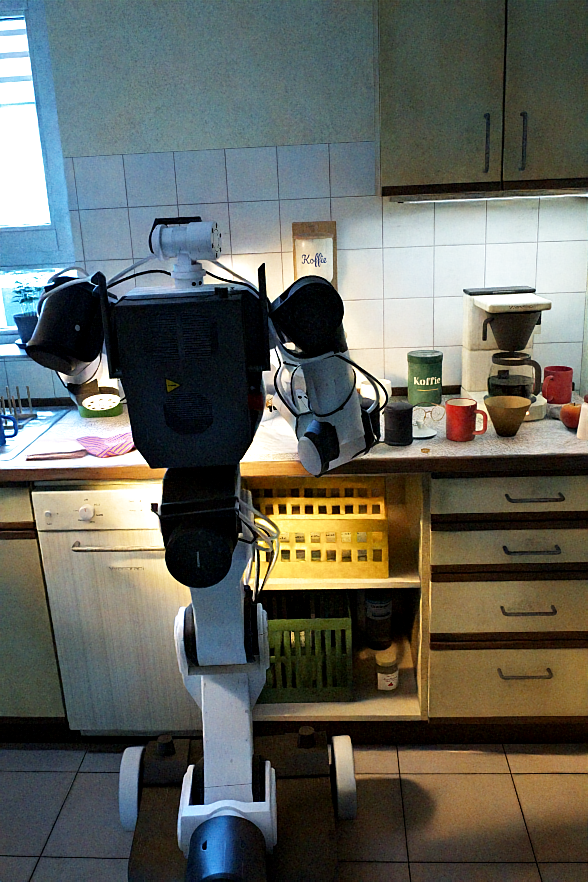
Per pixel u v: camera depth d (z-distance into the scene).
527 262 2.325
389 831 1.961
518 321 2.072
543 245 2.308
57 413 2.445
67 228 2.550
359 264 2.356
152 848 1.728
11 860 1.923
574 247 2.304
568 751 2.202
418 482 2.066
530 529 1.966
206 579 1.347
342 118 2.234
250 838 1.529
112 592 2.079
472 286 2.356
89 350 1.376
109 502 1.995
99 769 2.223
